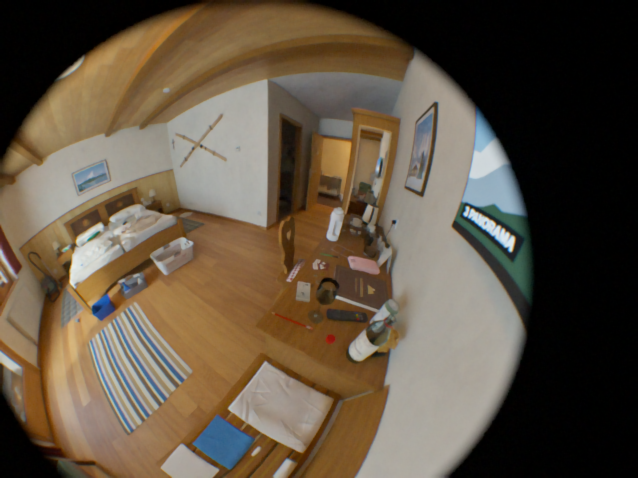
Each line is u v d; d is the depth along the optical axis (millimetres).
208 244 2516
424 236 436
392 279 730
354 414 369
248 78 1096
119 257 1584
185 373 1046
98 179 1937
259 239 2597
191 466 306
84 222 2026
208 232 2860
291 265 1305
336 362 446
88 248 1358
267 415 510
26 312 672
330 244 1016
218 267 2055
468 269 156
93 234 1965
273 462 349
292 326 567
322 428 447
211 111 1846
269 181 2300
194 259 2207
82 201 1844
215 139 2222
